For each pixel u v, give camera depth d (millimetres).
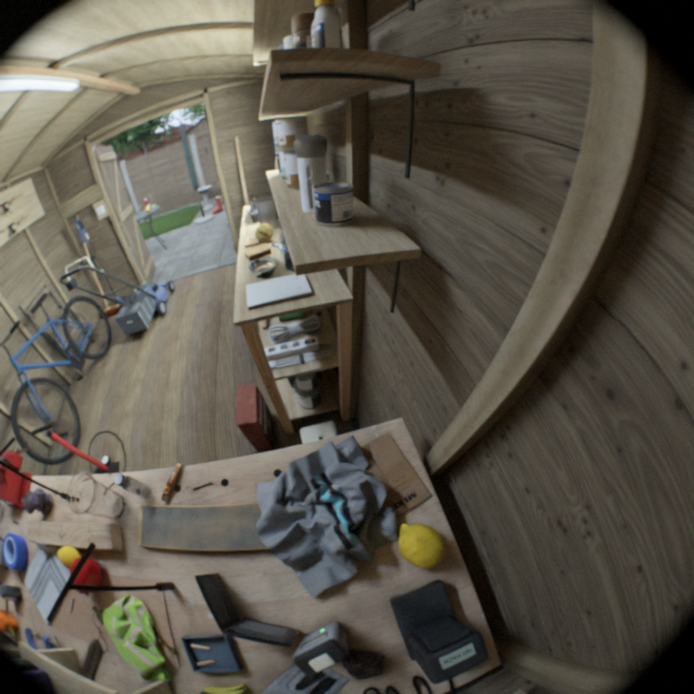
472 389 396
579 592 142
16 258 1044
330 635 229
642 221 89
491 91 163
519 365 235
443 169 312
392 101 344
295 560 356
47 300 1506
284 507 419
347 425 1504
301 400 1411
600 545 138
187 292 2571
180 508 417
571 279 151
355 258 360
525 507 279
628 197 83
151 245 3869
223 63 1039
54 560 257
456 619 250
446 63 189
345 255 359
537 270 221
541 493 250
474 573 416
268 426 1372
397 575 351
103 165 1555
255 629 250
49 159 1059
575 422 200
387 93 345
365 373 1100
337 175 803
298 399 1434
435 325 475
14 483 330
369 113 441
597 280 144
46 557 252
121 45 343
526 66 104
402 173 422
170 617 266
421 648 195
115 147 4344
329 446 491
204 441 1437
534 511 260
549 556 215
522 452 290
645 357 114
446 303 421
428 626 244
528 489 276
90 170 1453
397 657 236
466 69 170
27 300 1218
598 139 76
